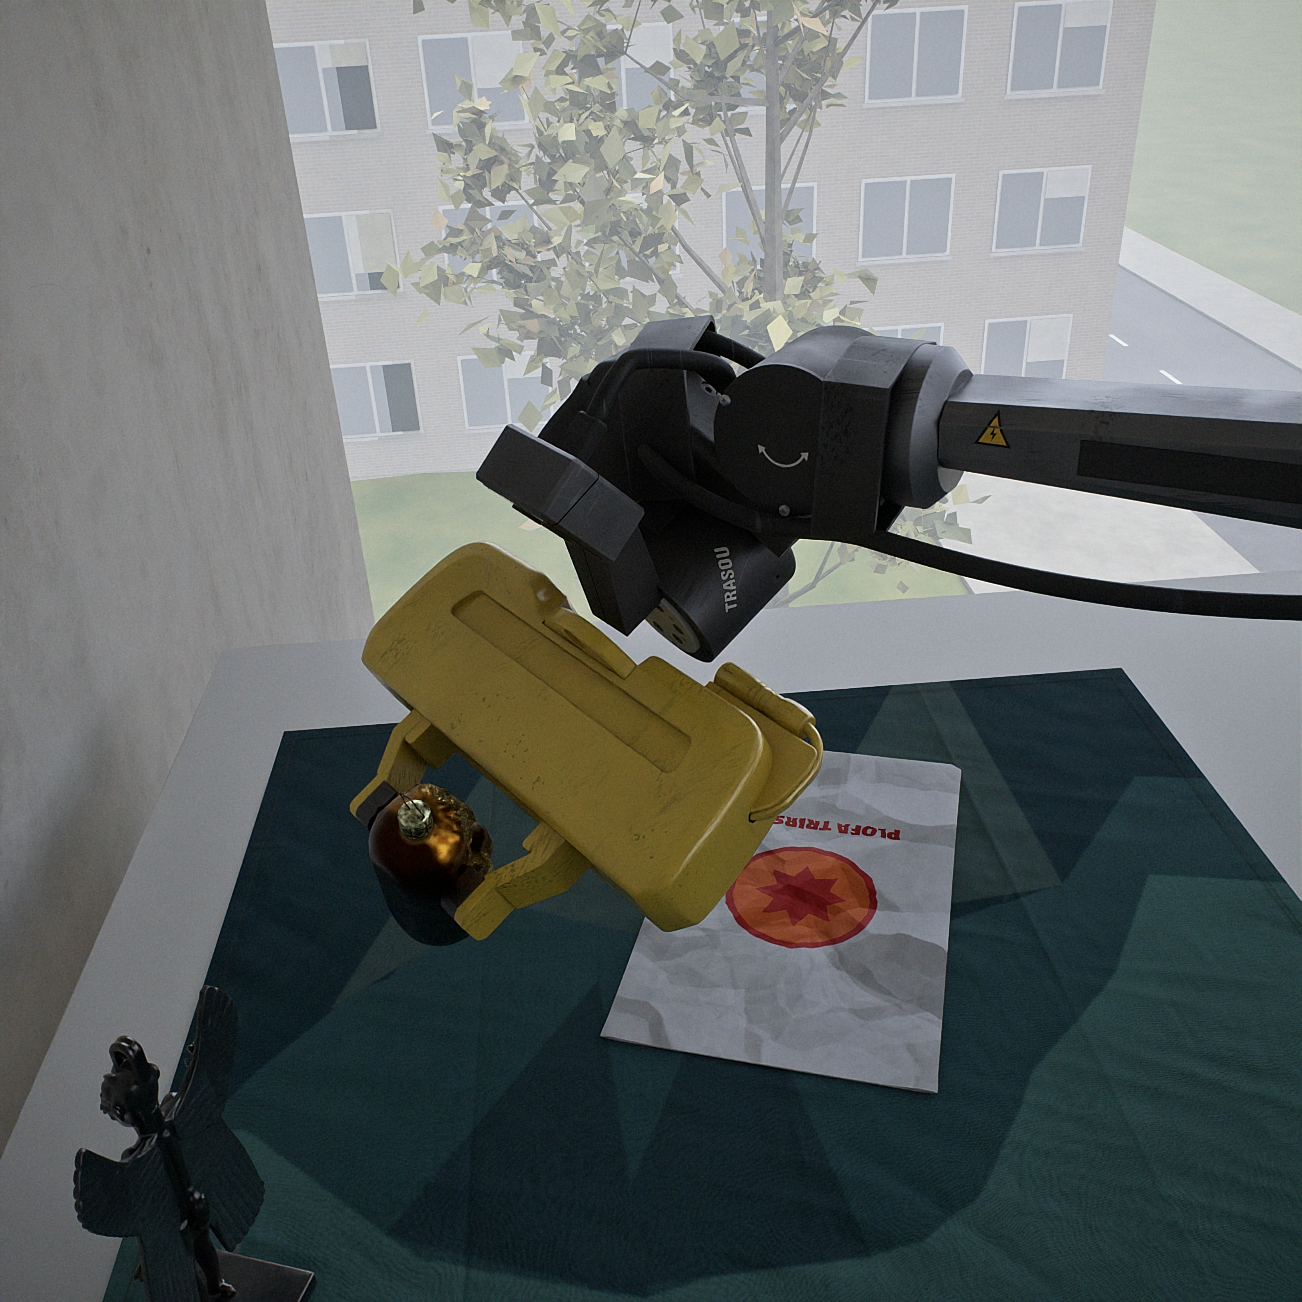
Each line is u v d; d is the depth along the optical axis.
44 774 0.791
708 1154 0.529
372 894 0.680
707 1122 0.543
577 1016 0.599
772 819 0.441
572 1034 0.589
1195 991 0.595
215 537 1.214
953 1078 0.557
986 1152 0.524
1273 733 0.774
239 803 0.758
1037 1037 0.575
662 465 0.470
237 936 0.657
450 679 0.500
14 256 0.810
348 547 1.930
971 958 0.620
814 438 0.429
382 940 0.649
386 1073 0.574
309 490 1.674
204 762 0.798
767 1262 0.486
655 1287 0.479
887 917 0.646
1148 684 0.828
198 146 1.268
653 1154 0.530
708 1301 0.473
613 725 0.458
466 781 0.766
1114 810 0.715
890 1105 0.546
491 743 0.471
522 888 0.447
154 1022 0.608
